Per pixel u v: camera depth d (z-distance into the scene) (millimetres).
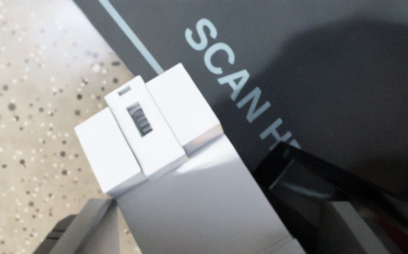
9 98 142
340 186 130
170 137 109
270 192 149
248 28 158
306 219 132
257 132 166
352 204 123
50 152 150
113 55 149
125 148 109
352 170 181
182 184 110
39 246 88
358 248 81
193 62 155
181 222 106
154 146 109
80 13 143
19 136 146
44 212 153
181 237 105
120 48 147
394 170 187
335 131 175
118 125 114
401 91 181
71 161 152
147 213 109
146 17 148
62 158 151
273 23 160
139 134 111
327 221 104
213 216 106
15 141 146
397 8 173
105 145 111
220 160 111
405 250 103
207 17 153
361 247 81
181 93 113
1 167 146
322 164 143
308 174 142
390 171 187
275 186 149
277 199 145
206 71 157
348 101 174
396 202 115
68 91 147
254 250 100
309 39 165
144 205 110
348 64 171
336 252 95
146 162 107
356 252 81
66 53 145
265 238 101
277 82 164
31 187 150
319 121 172
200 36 154
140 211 110
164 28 150
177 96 112
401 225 108
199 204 107
